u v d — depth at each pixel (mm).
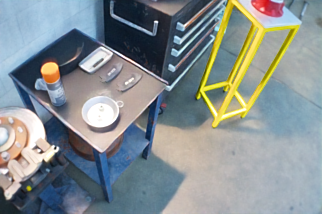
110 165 1462
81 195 1586
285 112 2233
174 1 1299
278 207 1678
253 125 2102
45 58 1210
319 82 2566
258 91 1832
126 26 1444
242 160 1890
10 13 1044
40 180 850
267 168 1867
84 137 965
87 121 988
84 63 1210
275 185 1784
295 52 2832
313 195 1751
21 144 853
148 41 1427
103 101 1067
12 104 1373
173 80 1861
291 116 2213
